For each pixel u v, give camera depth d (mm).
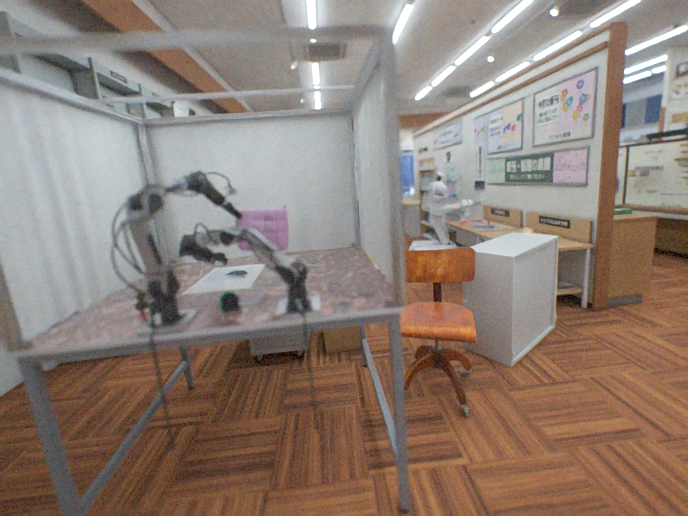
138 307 1140
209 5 4067
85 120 1403
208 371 2291
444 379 1997
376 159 1352
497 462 1406
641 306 2759
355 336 2413
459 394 1705
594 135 2587
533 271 2188
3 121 1029
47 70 2677
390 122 959
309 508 1272
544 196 3239
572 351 2184
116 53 3683
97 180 1442
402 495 1207
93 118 1460
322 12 4451
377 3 4332
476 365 2113
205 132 1884
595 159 2598
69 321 1168
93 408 1985
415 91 9104
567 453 1423
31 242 1091
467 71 7636
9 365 2251
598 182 2589
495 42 6004
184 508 1312
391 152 977
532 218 3408
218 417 1820
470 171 4808
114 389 2165
